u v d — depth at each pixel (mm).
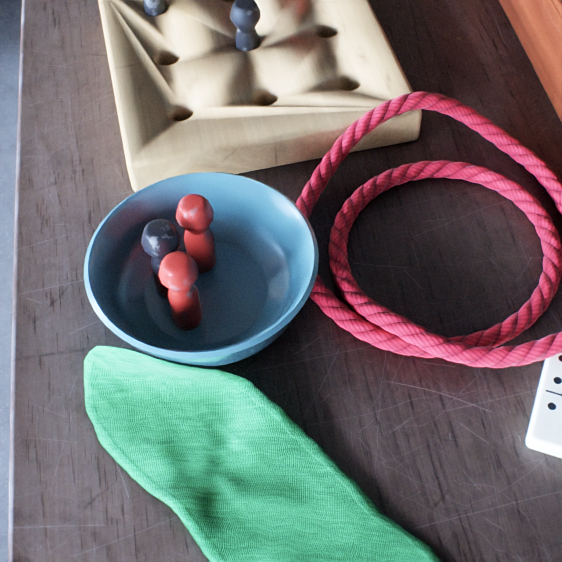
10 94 1765
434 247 418
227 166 441
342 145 433
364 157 454
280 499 341
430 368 379
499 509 341
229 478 347
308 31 481
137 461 353
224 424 363
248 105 447
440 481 348
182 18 491
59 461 357
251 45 471
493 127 447
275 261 402
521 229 423
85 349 389
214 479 348
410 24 517
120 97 453
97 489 350
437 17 521
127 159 428
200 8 496
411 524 338
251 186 402
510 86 484
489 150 455
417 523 338
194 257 394
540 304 387
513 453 355
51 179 450
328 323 394
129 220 399
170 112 453
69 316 399
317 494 342
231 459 352
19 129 473
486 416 365
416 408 368
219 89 455
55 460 357
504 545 332
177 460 352
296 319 396
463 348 367
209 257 396
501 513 340
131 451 356
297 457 352
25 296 407
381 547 331
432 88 484
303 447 354
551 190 429
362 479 350
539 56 480
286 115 442
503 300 399
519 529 336
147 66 467
